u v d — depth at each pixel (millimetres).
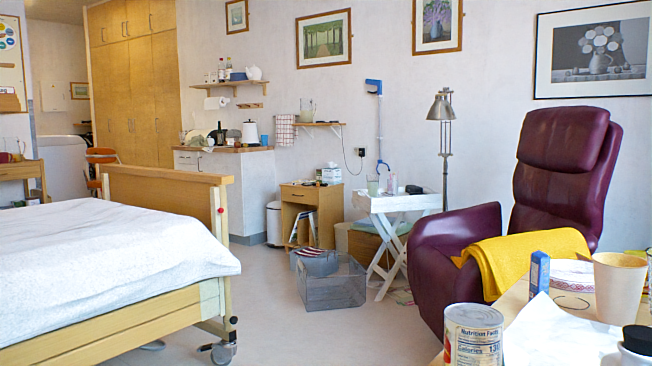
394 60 3371
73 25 7330
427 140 3282
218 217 1974
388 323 2520
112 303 1598
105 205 2244
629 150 2534
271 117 4211
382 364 2103
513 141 2916
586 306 891
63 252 1501
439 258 2118
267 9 4090
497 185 3011
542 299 849
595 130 1869
